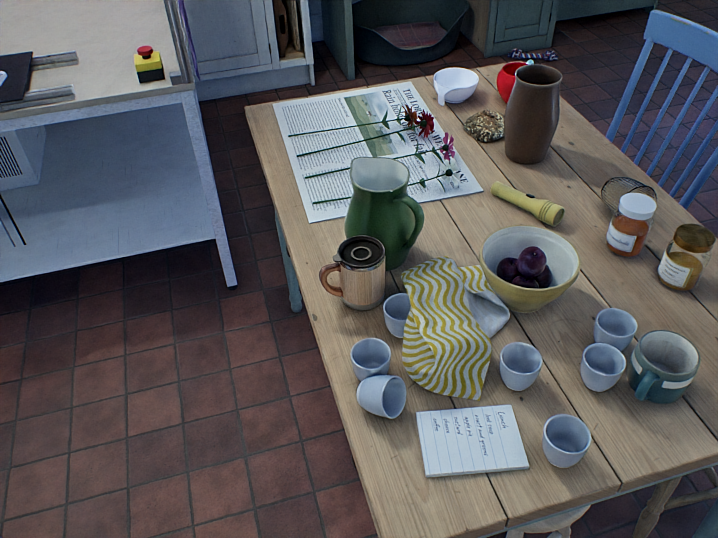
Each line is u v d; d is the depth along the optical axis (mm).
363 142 1548
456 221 1321
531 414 973
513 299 1069
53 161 2493
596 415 968
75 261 2053
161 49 1880
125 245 2104
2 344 2107
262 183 2735
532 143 1411
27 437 1841
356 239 1123
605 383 966
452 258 1238
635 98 3171
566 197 1369
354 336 1099
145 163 2462
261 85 3331
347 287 1111
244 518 1642
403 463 919
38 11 2133
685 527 1589
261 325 2133
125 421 1871
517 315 1123
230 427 1844
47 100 1649
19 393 1958
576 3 3711
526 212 1336
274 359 2024
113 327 2147
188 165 2442
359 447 941
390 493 886
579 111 3095
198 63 3111
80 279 2327
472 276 1182
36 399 1939
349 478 1715
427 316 1045
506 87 1619
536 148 1423
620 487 898
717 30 3726
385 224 1130
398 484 896
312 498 1677
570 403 989
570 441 923
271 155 1527
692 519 1604
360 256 1097
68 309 2216
